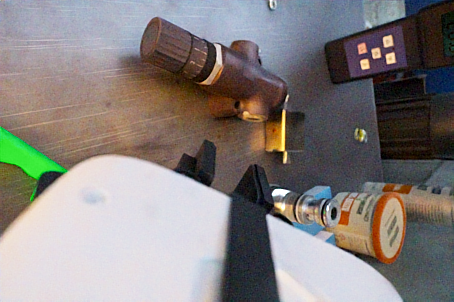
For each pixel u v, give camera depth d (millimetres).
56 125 225
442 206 457
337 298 66
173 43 231
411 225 611
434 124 695
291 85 415
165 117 286
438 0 1074
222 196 80
